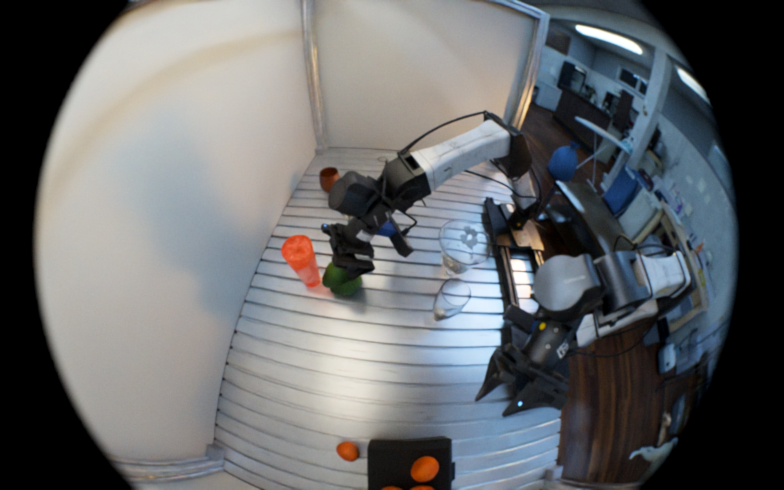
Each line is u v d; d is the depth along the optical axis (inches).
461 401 16.24
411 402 16.37
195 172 12.68
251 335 19.21
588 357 39.01
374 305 22.12
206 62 9.26
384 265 24.91
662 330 27.24
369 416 15.51
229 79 12.86
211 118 12.70
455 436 14.14
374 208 15.46
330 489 10.44
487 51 22.31
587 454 20.14
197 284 14.11
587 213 48.24
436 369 18.24
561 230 58.30
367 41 23.64
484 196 32.79
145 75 4.40
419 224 28.70
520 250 26.65
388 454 11.07
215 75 10.99
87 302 3.07
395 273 24.34
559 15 68.42
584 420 27.88
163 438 5.30
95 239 4.13
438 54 24.42
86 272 3.30
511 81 25.35
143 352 7.15
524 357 7.60
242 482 8.65
